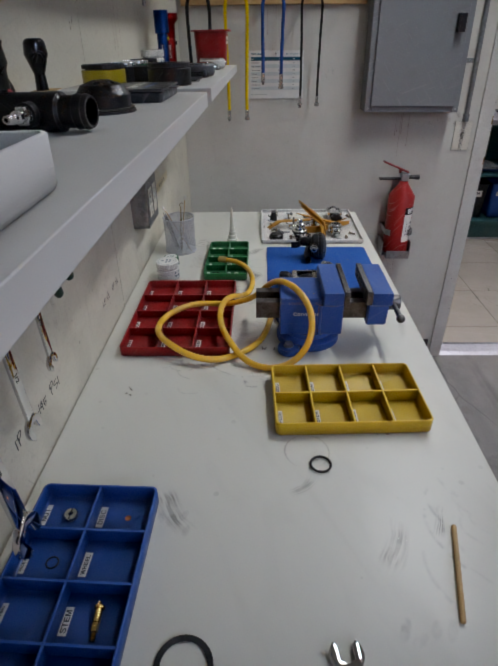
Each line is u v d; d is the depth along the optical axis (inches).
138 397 31.51
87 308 33.40
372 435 28.23
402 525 22.93
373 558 21.48
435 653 17.98
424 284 89.63
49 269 6.43
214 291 44.25
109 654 17.62
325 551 21.83
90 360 33.99
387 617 19.21
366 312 35.35
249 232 58.03
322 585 20.44
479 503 23.93
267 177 79.83
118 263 40.67
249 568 21.16
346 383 32.26
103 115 17.28
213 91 28.24
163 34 46.60
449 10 63.32
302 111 74.30
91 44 33.63
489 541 22.07
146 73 32.12
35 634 18.58
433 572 20.83
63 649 17.58
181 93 24.35
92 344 34.40
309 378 32.80
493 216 152.23
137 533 21.77
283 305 34.50
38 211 7.48
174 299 42.46
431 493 24.53
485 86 71.40
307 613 19.42
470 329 106.34
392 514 23.49
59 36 28.21
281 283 35.51
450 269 87.43
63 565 21.16
